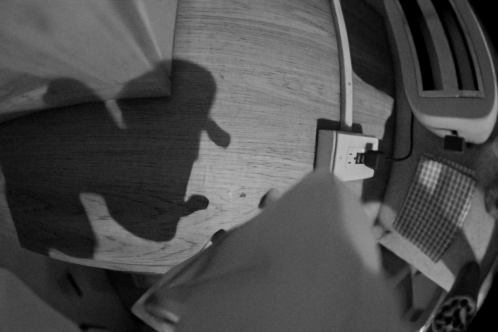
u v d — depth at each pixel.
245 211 0.237
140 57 0.068
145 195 0.206
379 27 0.216
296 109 0.219
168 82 0.158
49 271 0.596
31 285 0.393
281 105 0.214
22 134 0.147
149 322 0.076
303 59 0.205
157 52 0.096
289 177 0.239
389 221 0.282
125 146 0.189
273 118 0.216
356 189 0.279
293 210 0.058
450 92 0.064
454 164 0.116
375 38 0.220
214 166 0.215
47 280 0.544
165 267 0.237
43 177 0.169
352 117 0.242
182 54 0.178
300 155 0.235
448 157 0.136
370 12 0.204
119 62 0.070
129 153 0.192
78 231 0.197
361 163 0.210
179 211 0.219
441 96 0.079
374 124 0.257
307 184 0.062
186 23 0.169
